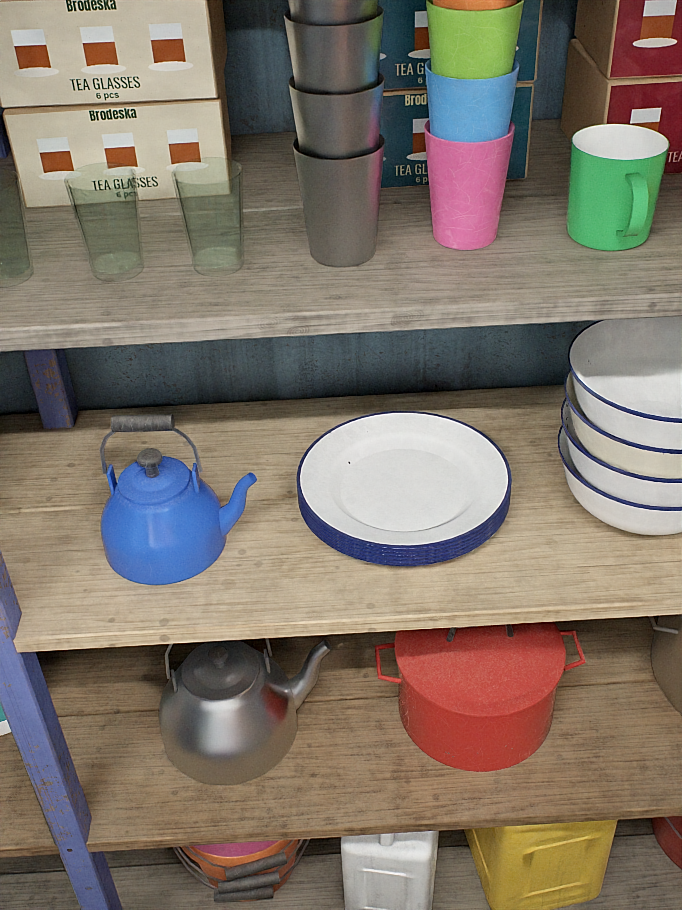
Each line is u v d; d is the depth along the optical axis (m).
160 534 1.039
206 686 1.278
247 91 1.092
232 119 1.116
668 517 1.030
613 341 1.110
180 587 1.067
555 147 1.051
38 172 0.950
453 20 0.752
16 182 1.025
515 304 0.804
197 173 0.965
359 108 0.768
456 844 1.668
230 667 1.294
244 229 0.923
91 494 1.193
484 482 1.122
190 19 0.875
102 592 1.065
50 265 0.879
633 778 1.300
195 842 1.263
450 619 1.030
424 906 1.505
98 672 1.466
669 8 0.889
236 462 1.232
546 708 1.286
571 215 0.868
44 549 1.120
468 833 1.647
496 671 1.262
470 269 0.849
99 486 1.204
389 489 1.139
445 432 1.193
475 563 1.081
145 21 0.874
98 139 0.936
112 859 1.666
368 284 0.834
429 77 0.796
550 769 1.315
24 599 1.061
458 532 1.052
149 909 1.597
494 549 1.097
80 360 1.300
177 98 0.916
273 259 0.874
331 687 1.431
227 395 1.334
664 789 1.286
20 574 1.091
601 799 1.278
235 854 1.452
